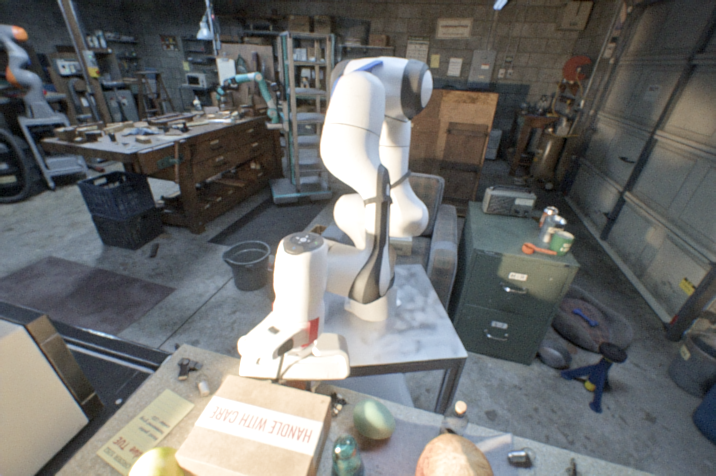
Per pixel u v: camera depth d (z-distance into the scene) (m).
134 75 6.692
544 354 1.847
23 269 2.281
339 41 5.586
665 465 1.355
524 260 1.478
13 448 0.479
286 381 0.606
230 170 3.825
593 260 2.805
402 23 5.217
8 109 4.769
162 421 0.554
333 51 5.265
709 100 2.104
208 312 2.006
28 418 0.492
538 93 5.198
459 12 4.955
